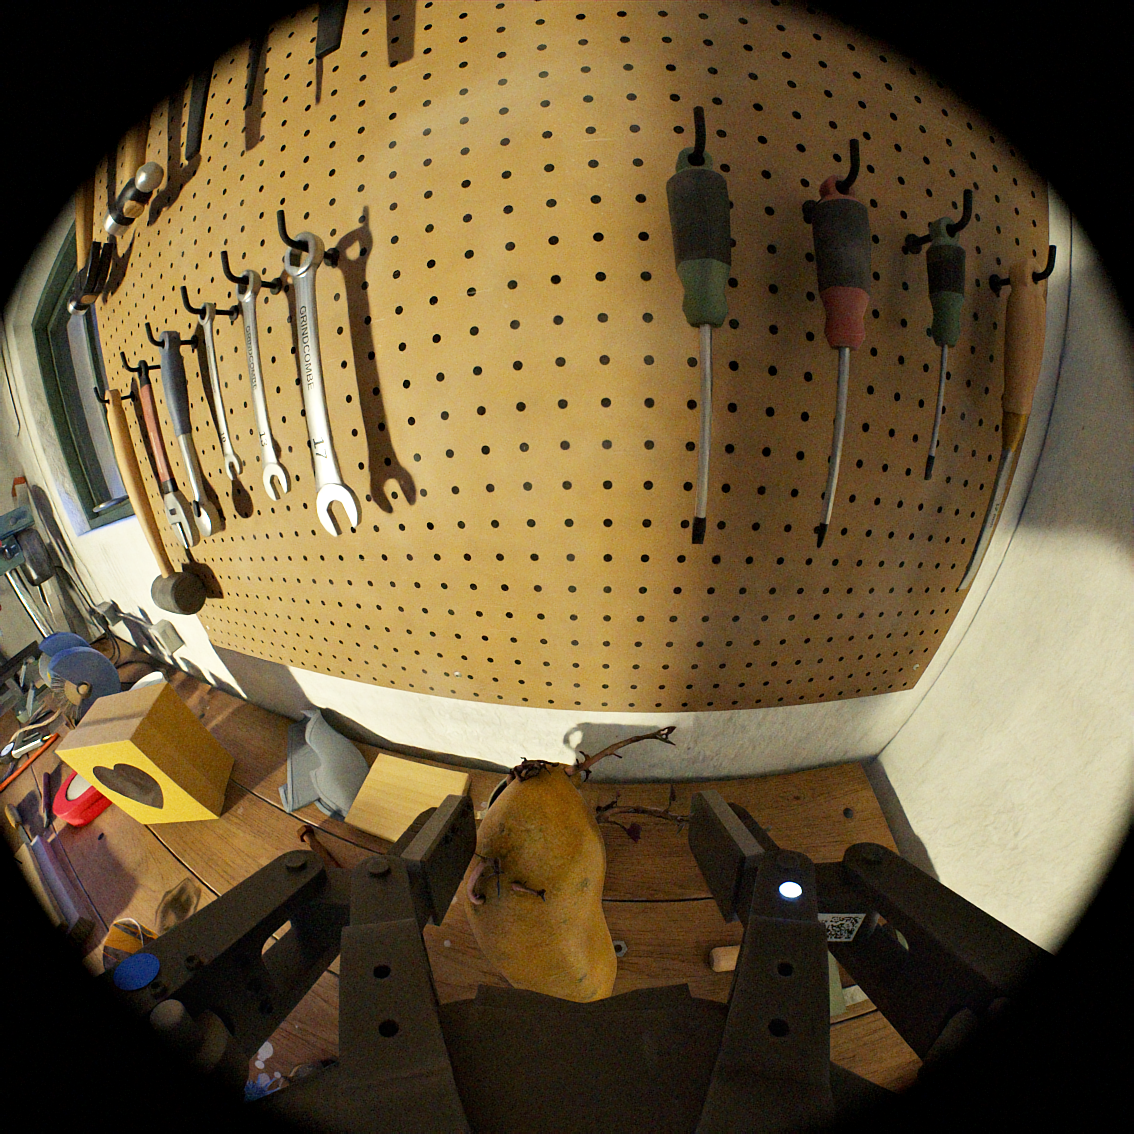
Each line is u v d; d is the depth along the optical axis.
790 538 0.210
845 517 0.195
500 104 0.091
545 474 0.212
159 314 0.150
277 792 0.358
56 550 0.526
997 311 0.092
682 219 0.102
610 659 0.280
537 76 0.079
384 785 0.383
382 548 0.254
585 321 0.163
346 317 0.167
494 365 0.181
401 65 0.068
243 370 0.185
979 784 0.181
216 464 0.231
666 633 0.261
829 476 0.153
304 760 0.414
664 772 0.408
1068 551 0.118
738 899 0.052
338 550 0.261
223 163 0.086
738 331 0.153
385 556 0.257
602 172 0.115
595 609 0.257
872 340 0.135
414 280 0.155
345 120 0.088
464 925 0.247
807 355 0.151
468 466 0.214
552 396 0.188
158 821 0.243
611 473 0.207
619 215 0.128
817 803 0.329
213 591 0.327
